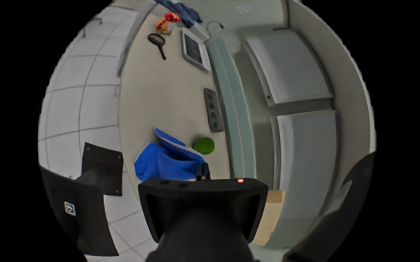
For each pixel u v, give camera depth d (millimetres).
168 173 180
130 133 181
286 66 256
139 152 194
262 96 427
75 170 233
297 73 234
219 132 488
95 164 414
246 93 477
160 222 65
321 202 195
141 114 206
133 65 166
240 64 449
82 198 53
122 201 552
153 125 234
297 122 296
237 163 548
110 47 330
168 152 262
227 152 589
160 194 54
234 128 528
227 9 285
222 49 453
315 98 212
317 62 128
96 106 427
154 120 237
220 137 533
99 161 451
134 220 576
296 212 297
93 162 400
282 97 318
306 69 193
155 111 240
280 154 368
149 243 574
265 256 434
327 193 177
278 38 207
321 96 185
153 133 233
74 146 251
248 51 344
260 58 312
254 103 463
